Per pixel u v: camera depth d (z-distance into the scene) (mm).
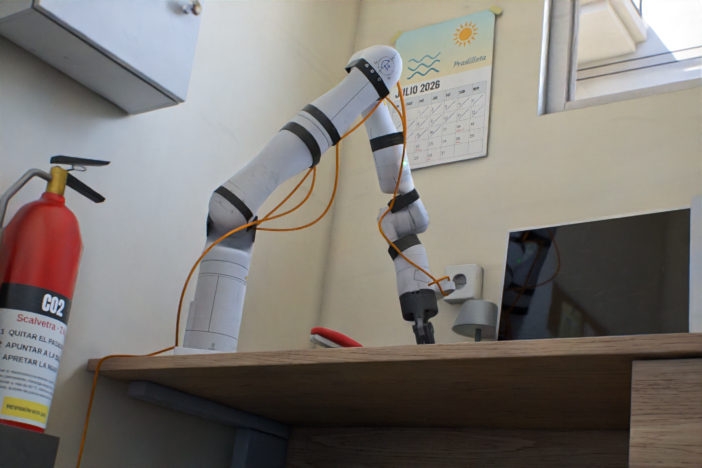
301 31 2483
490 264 2227
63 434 1761
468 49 2455
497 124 2341
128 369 1743
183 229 2064
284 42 2418
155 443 1952
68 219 1628
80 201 1833
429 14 2578
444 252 2309
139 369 1728
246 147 2262
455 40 2488
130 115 1958
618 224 1914
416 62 2539
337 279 2466
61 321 1590
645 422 1214
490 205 2279
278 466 2142
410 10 2622
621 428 1751
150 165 1995
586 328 1868
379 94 1901
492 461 1886
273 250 2321
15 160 1716
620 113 2164
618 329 1827
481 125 2357
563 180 2190
